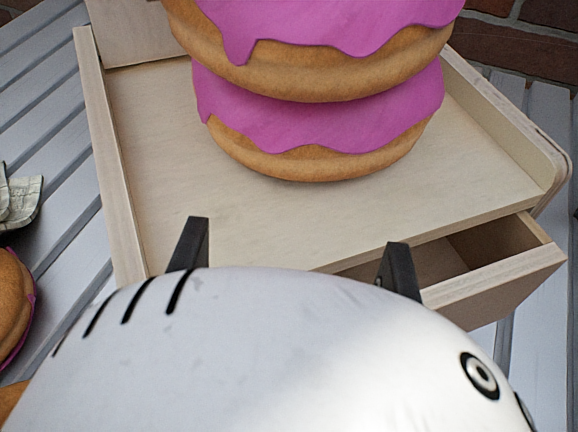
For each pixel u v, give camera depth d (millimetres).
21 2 831
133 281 128
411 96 148
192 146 181
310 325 51
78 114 432
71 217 344
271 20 110
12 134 400
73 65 468
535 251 167
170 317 53
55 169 374
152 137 183
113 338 52
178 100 199
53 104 427
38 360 281
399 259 86
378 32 111
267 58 116
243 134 148
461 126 193
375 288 61
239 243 152
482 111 190
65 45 491
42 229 336
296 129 142
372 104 145
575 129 436
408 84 149
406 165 177
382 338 51
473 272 161
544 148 168
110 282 309
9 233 341
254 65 120
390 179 172
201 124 189
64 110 422
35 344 281
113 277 312
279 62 116
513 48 533
